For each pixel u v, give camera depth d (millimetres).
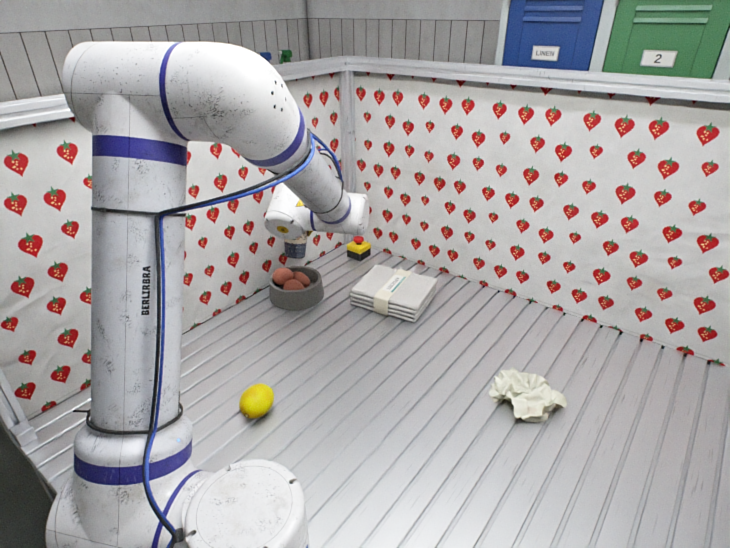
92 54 586
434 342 1404
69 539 643
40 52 1632
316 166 813
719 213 1167
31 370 1131
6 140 955
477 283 1692
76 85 586
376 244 1922
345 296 1628
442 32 2114
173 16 1957
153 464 639
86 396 1228
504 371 1269
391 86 1587
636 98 1177
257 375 1289
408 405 1187
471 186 1553
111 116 582
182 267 669
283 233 1172
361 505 967
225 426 1135
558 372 1285
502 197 1502
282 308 1559
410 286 1557
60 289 1127
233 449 1077
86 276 1167
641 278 1342
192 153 1295
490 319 1501
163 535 622
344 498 968
